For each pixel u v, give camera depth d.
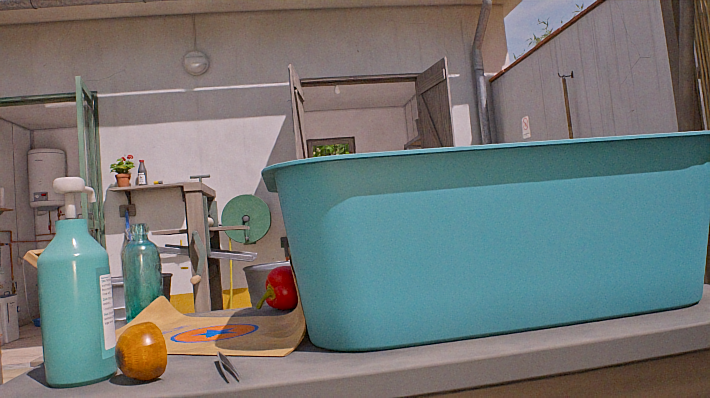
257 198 4.024
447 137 4.035
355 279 0.529
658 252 0.576
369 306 0.531
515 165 0.545
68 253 0.495
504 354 0.487
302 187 0.530
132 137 4.124
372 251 0.528
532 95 3.832
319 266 0.538
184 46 4.226
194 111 4.204
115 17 4.155
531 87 3.836
